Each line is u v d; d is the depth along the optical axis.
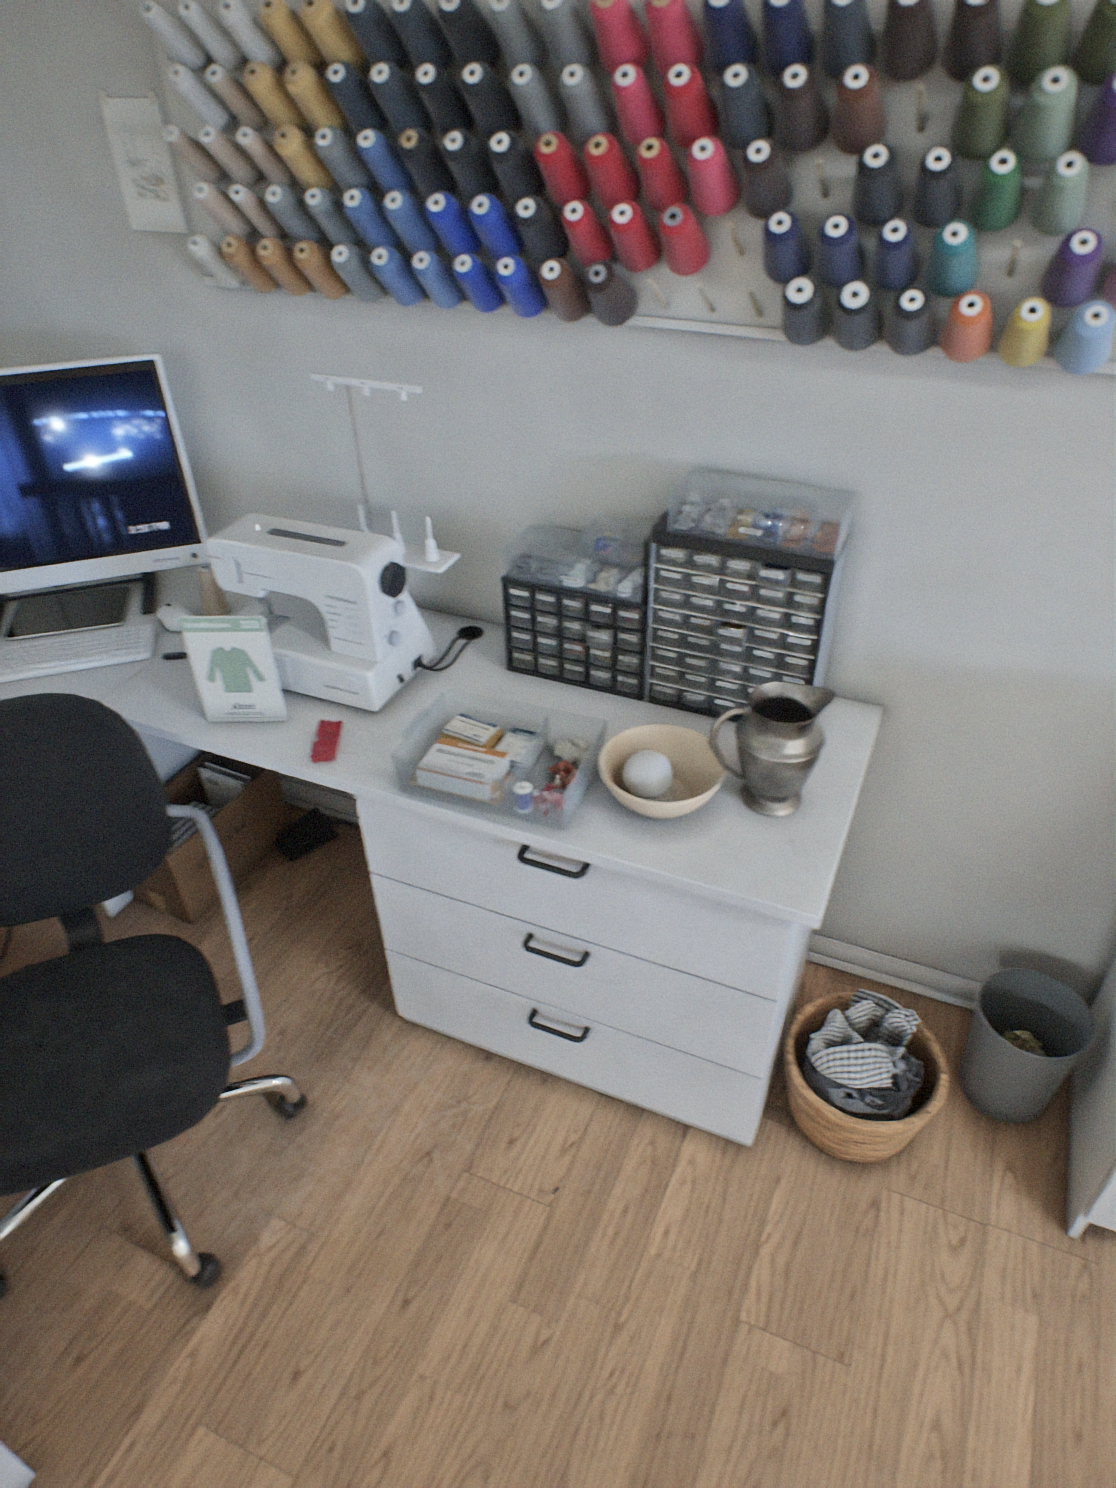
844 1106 1.842
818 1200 1.849
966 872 2.004
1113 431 1.435
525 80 1.364
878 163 1.253
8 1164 1.492
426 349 1.809
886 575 1.705
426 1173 1.905
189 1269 1.680
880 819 2.014
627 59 1.342
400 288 1.659
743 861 1.531
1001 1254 1.763
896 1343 1.650
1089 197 1.276
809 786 1.671
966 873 2.005
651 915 1.620
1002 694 1.746
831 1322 1.678
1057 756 1.773
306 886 2.525
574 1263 1.765
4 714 1.586
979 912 2.050
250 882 2.540
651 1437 1.548
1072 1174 1.853
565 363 1.716
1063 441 1.470
